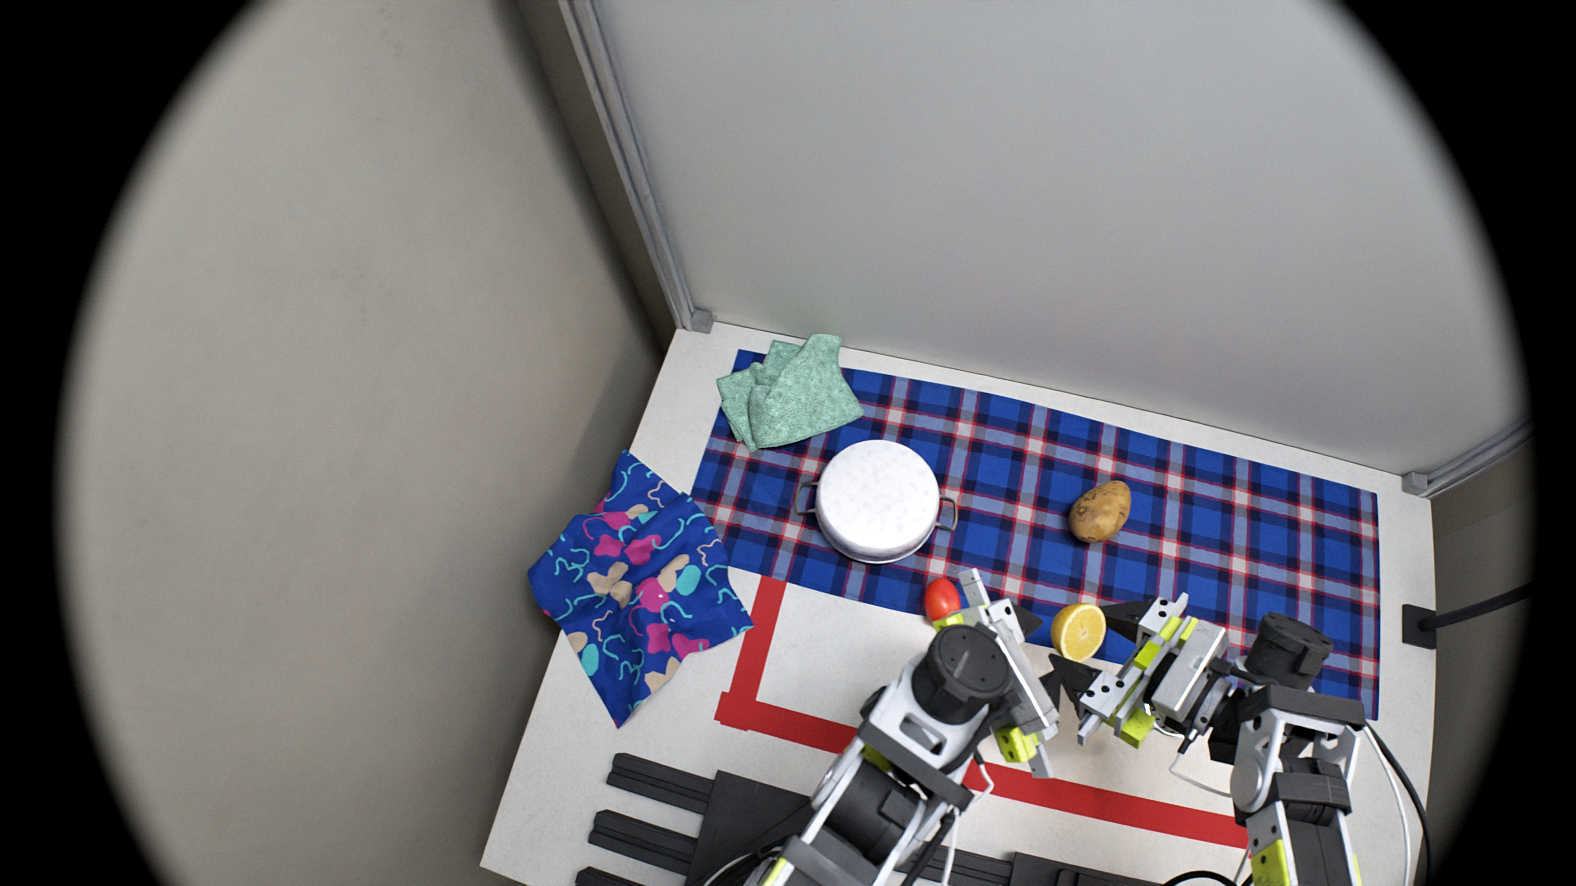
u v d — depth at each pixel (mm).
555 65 744
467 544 852
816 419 998
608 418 1187
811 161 724
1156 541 921
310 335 539
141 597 424
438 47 584
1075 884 733
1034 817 807
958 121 625
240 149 422
